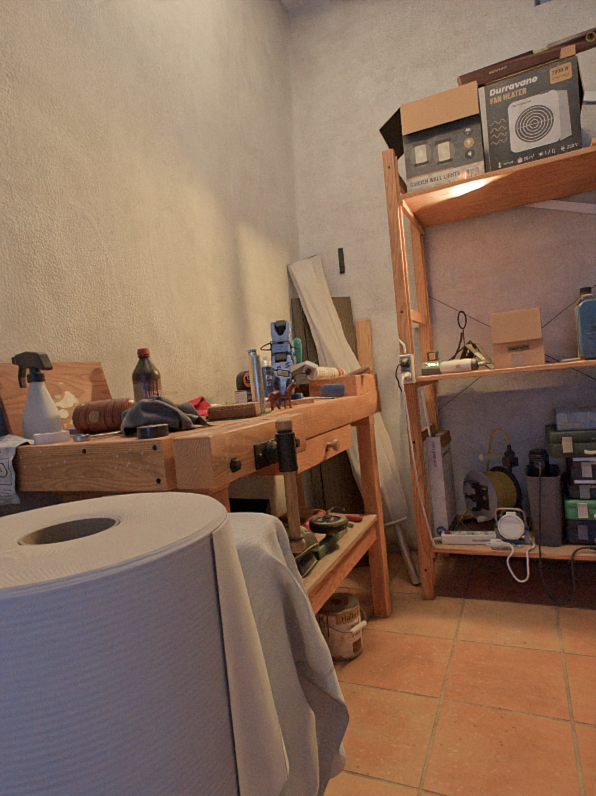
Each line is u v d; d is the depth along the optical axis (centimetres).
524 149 181.3
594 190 211.3
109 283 139.5
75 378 123.6
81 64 136.6
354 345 253.8
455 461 243.2
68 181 129.2
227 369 191.7
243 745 35.5
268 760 38.4
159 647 29.3
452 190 189.1
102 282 137.2
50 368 102.2
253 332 212.8
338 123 253.4
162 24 168.9
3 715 25.9
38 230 119.7
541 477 185.9
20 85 118.9
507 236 226.0
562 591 197.5
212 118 194.7
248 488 199.3
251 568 60.7
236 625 35.8
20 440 95.5
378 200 248.3
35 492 113.8
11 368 109.3
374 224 250.1
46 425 100.8
